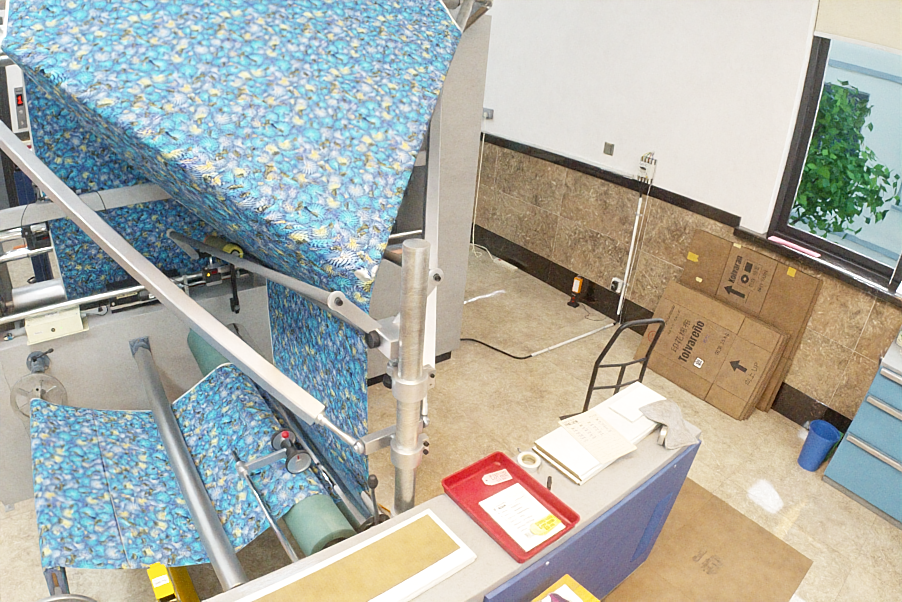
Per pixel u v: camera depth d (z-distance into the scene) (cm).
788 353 290.2
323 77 143.6
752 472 258.8
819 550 209.1
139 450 155.1
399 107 151.8
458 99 259.4
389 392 303.0
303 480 145.3
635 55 335.3
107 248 123.2
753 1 260.8
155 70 119.1
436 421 283.9
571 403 306.9
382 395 299.9
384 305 285.9
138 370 212.3
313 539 129.5
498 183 472.7
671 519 229.0
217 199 119.4
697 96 308.5
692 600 188.9
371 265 122.4
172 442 157.6
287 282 121.7
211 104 121.9
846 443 235.7
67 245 193.6
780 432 290.2
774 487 248.4
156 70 119.3
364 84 150.1
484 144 475.0
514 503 135.4
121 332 201.2
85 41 112.0
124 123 109.1
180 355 222.9
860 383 261.1
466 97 261.8
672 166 336.4
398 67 159.7
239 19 139.9
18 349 174.2
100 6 118.7
